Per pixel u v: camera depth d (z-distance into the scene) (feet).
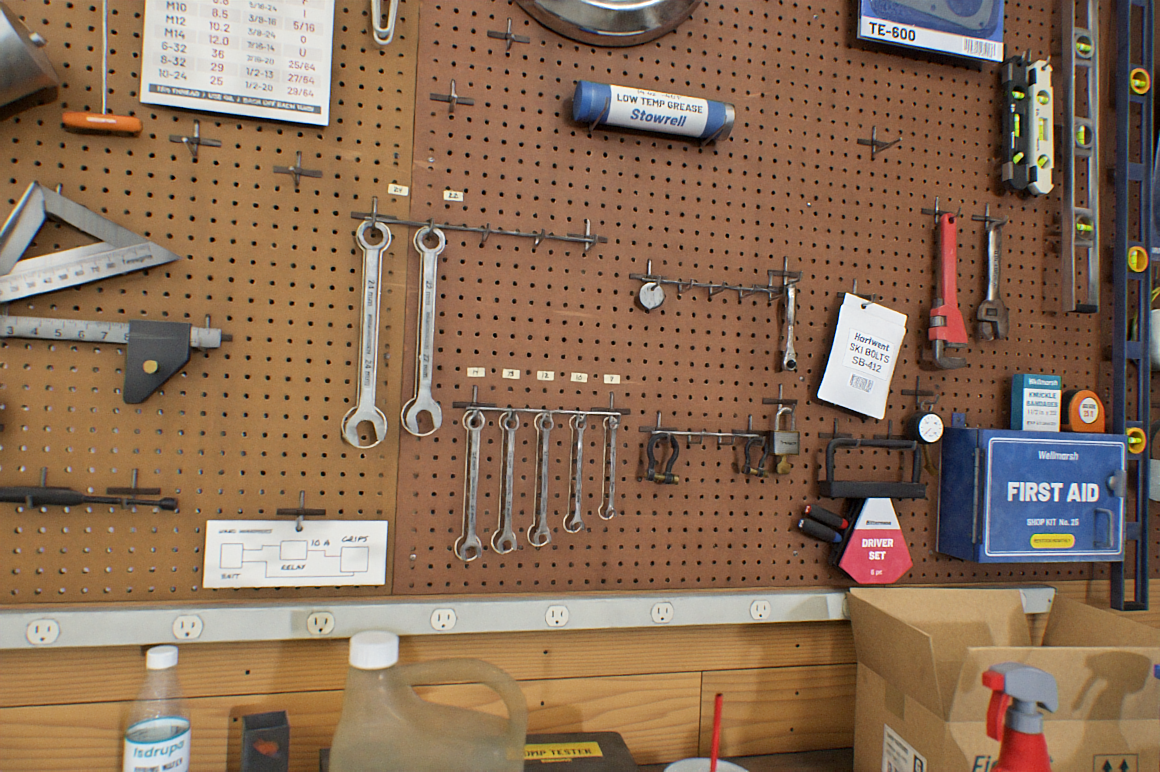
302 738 3.303
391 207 3.406
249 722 3.059
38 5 3.059
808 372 4.025
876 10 3.886
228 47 3.179
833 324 3.972
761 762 3.779
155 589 3.157
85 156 3.099
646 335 3.709
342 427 3.347
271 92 3.219
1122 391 4.239
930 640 3.019
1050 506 3.935
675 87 3.754
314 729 3.315
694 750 3.766
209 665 3.210
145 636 3.065
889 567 3.861
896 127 4.075
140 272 3.148
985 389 4.212
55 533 3.065
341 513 3.361
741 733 3.831
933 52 4.136
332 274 3.340
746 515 3.845
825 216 3.963
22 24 2.851
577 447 3.546
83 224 3.020
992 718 2.598
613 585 3.661
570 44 3.619
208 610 3.128
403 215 3.419
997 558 3.850
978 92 4.210
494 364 3.520
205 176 3.212
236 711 3.236
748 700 3.842
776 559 3.882
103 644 3.027
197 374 3.201
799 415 3.919
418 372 3.432
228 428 3.230
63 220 3.078
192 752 3.192
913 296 4.097
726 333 3.817
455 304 3.476
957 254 4.170
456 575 3.471
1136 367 4.485
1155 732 3.132
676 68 3.756
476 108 3.504
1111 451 4.038
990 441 3.842
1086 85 4.292
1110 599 4.252
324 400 3.330
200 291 3.205
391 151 3.407
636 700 3.691
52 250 3.068
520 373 3.550
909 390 4.078
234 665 3.235
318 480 3.321
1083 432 4.135
